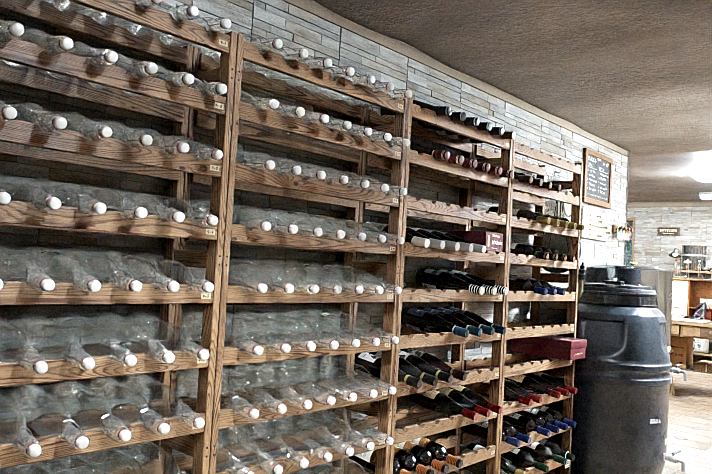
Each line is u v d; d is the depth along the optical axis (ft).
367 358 7.664
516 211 9.828
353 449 6.326
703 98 10.468
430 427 7.687
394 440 7.181
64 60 4.436
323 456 6.086
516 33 8.119
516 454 9.876
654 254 31.503
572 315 10.710
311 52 7.370
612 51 8.444
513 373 9.171
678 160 20.649
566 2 7.089
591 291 11.028
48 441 4.388
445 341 7.899
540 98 10.883
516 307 11.019
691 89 9.901
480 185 9.621
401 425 8.705
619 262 14.534
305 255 7.336
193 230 5.218
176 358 5.116
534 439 9.673
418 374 7.581
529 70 9.459
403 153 7.222
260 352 5.441
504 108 10.637
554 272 11.068
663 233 31.224
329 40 7.584
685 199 30.104
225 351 5.466
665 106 11.056
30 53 4.270
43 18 4.927
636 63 8.937
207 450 5.332
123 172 5.476
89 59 4.569
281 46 5.580
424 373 7.563
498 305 8.957
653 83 9.702
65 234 5.328
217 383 5.398
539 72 9.543
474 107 9.943
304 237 6.128
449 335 7.962
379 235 6.645
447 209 7.896
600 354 10.662
